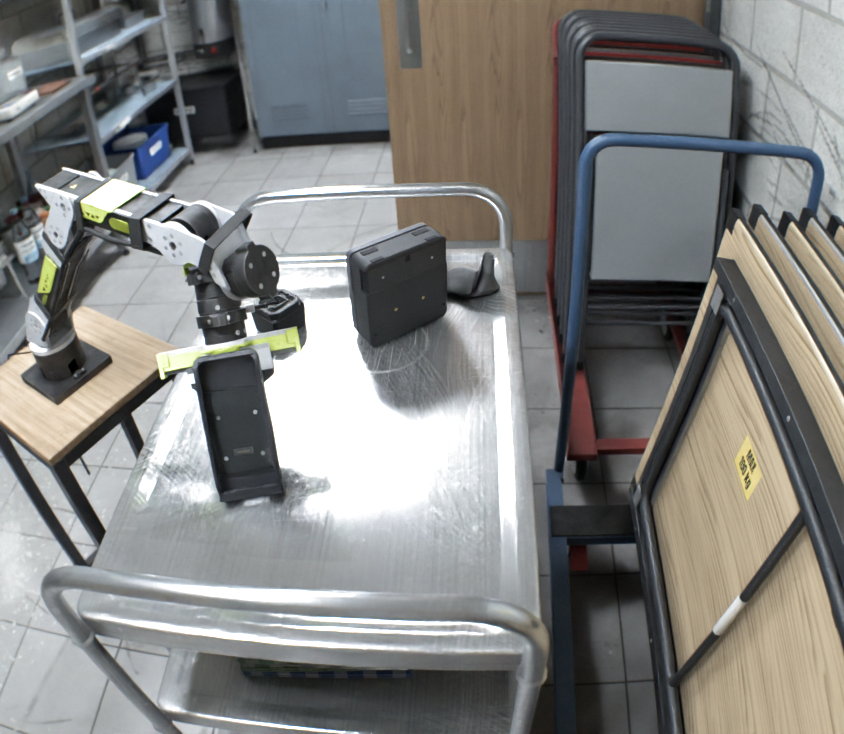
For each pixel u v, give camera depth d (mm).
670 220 1688
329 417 946
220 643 675
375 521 799
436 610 554
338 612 562
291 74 3645
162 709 858
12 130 2042
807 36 1212
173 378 1228
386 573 739
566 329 1946
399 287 1022
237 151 4022
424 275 1039
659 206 1673
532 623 568
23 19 2726
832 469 724
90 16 2697
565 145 1871
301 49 3547
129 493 839
